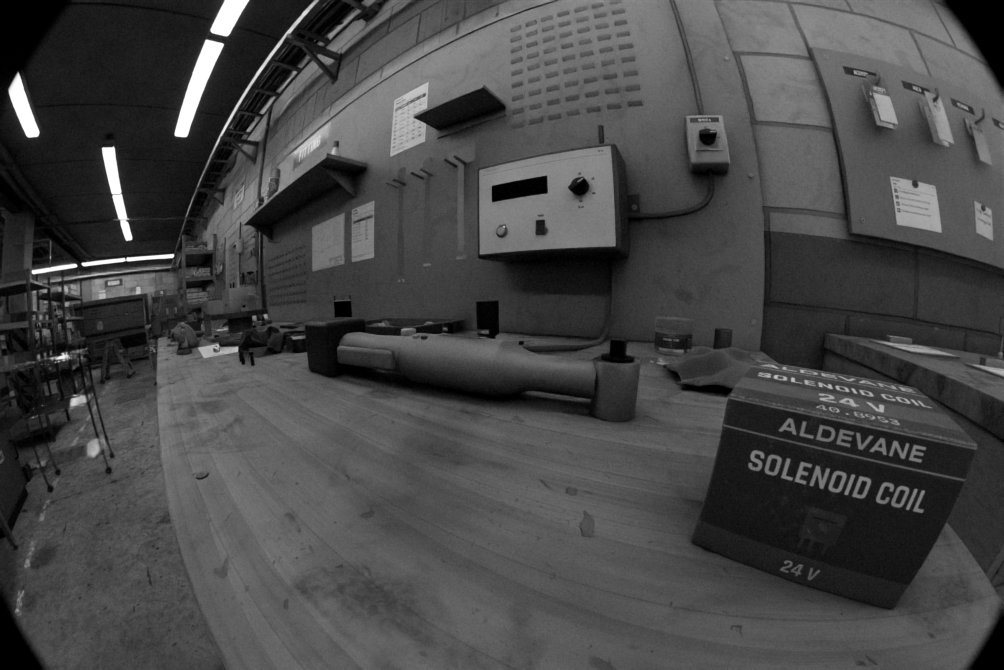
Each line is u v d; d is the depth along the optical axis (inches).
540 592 3.75
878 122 9.73
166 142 62.06
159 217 111.69
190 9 19.98
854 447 2.37
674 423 9.35
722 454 3.90
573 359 10.77
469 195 31.78
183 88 42.63
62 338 62.11
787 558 2.97
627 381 9.55
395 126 35.70
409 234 36.99
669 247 23.16
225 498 4.96
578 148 21.27
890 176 11.08
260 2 29.14
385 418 10.29
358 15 32.28
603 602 3.47
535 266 29.50
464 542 4.83
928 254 10.62
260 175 59.43
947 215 8.03
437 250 35.12
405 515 5.47
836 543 2.40
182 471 5.43
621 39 20.26
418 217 35.85
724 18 15.09
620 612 3.25
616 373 9.54
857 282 15.56
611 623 3.09
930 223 9.51
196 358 20.84
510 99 27.26
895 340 12.12
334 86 43.52
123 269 178.15
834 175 14.78
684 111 19.74
